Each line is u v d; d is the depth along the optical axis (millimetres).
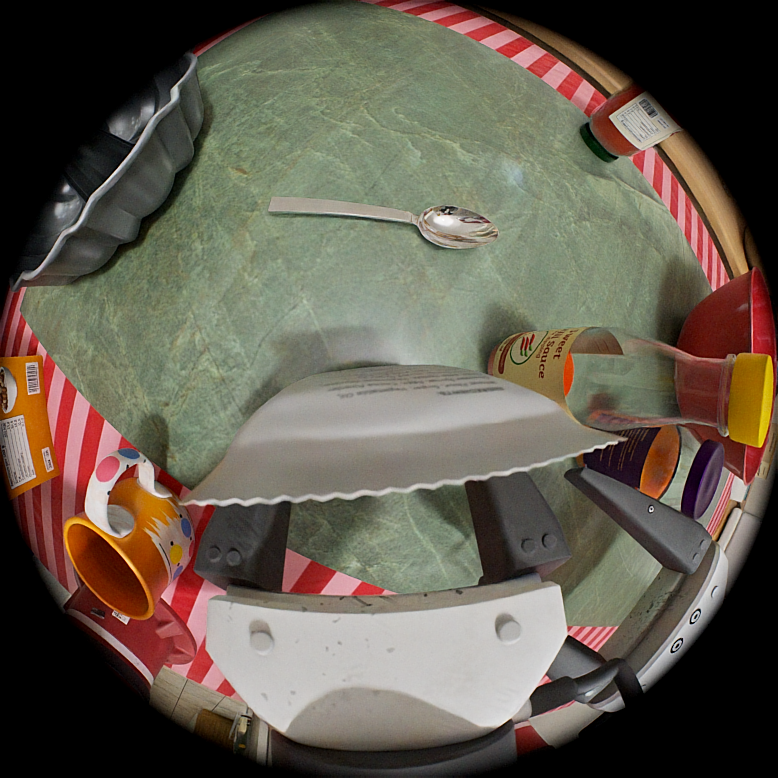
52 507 181
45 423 169
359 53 182
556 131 225
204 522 218
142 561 123
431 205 217
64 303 168
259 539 74
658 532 76
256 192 195
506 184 224
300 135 192
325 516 232
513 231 230
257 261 203
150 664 149
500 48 200
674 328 280
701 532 67
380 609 55
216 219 192
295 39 164
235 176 189
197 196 185
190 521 197
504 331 238
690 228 281
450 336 231
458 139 213
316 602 67
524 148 223
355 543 239
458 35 189
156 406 201
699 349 212
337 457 51
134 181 111
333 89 188
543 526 75
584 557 290
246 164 189
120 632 144
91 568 118
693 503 120
